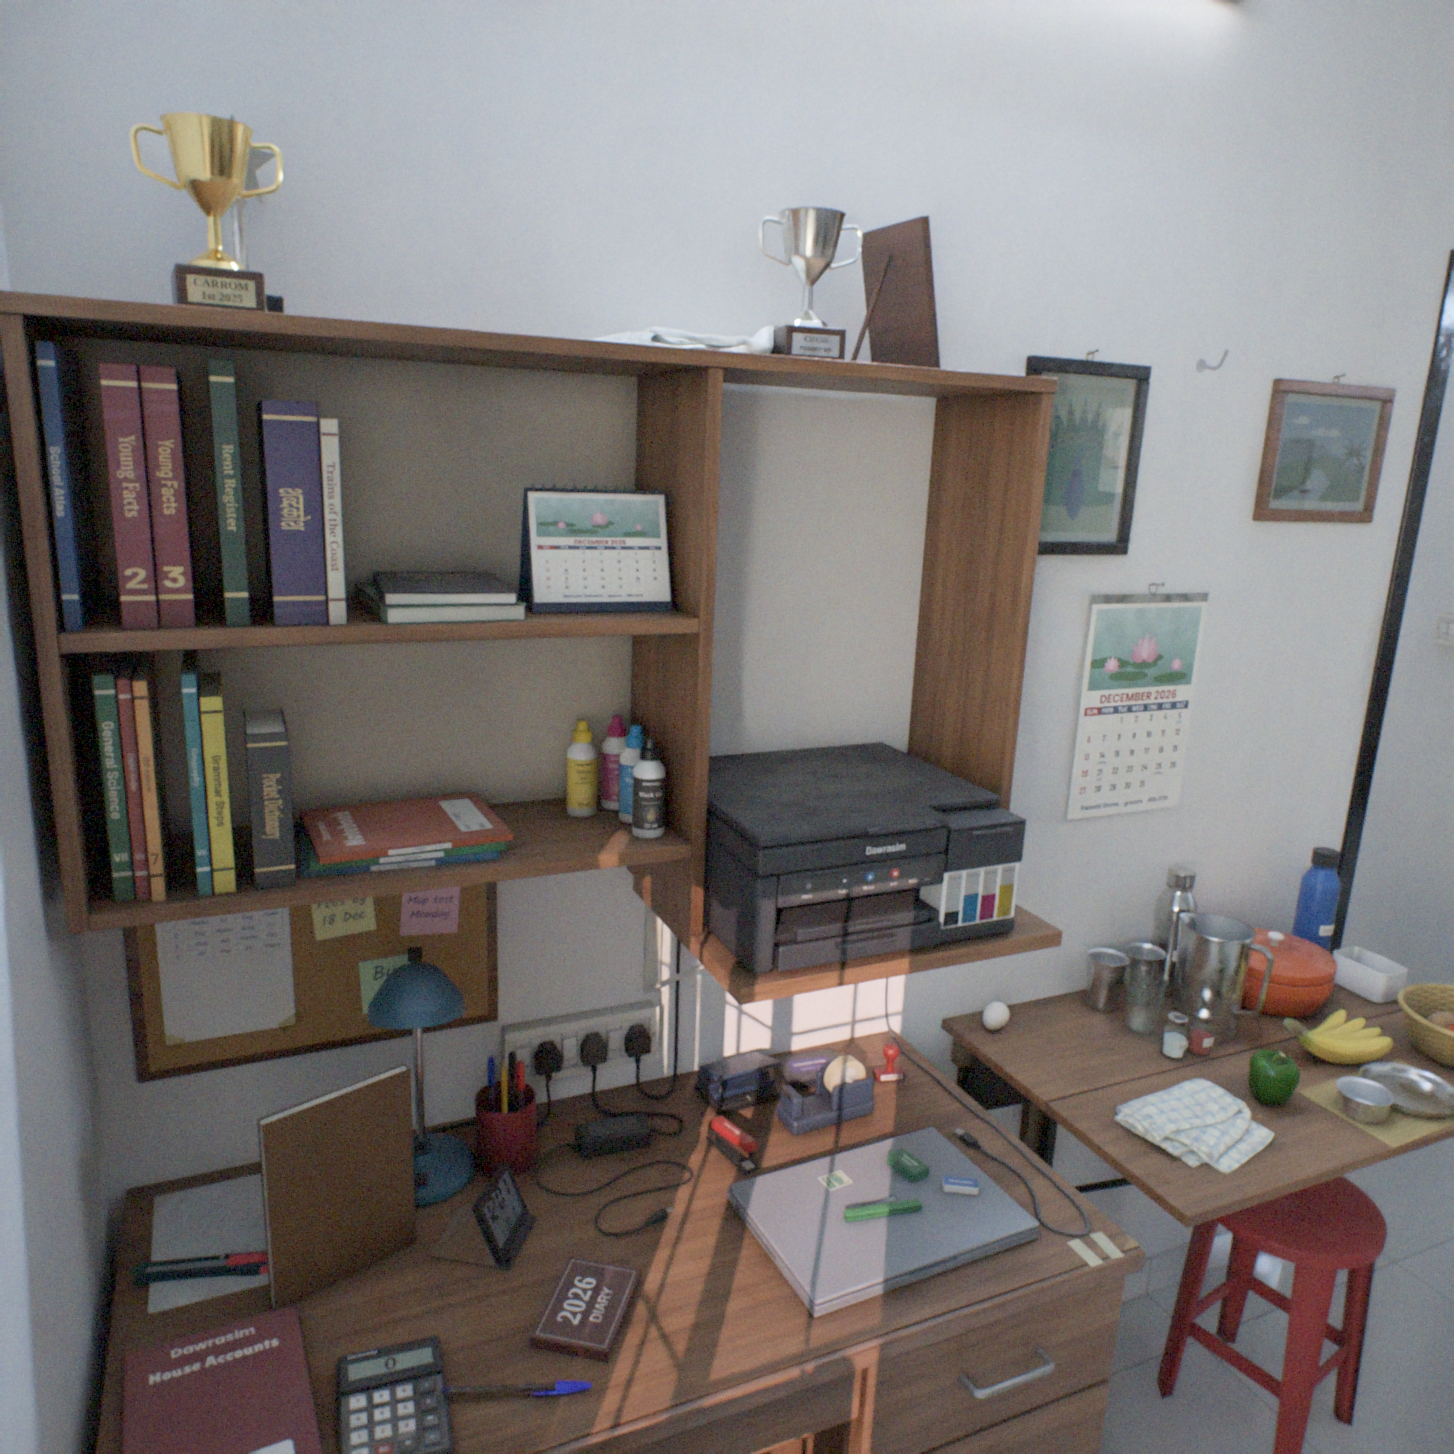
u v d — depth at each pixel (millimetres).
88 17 1109
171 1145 1409
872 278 1486
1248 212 1775
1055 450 1719
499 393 1352
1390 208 1901
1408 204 1916
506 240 1321
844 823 1288
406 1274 1272
